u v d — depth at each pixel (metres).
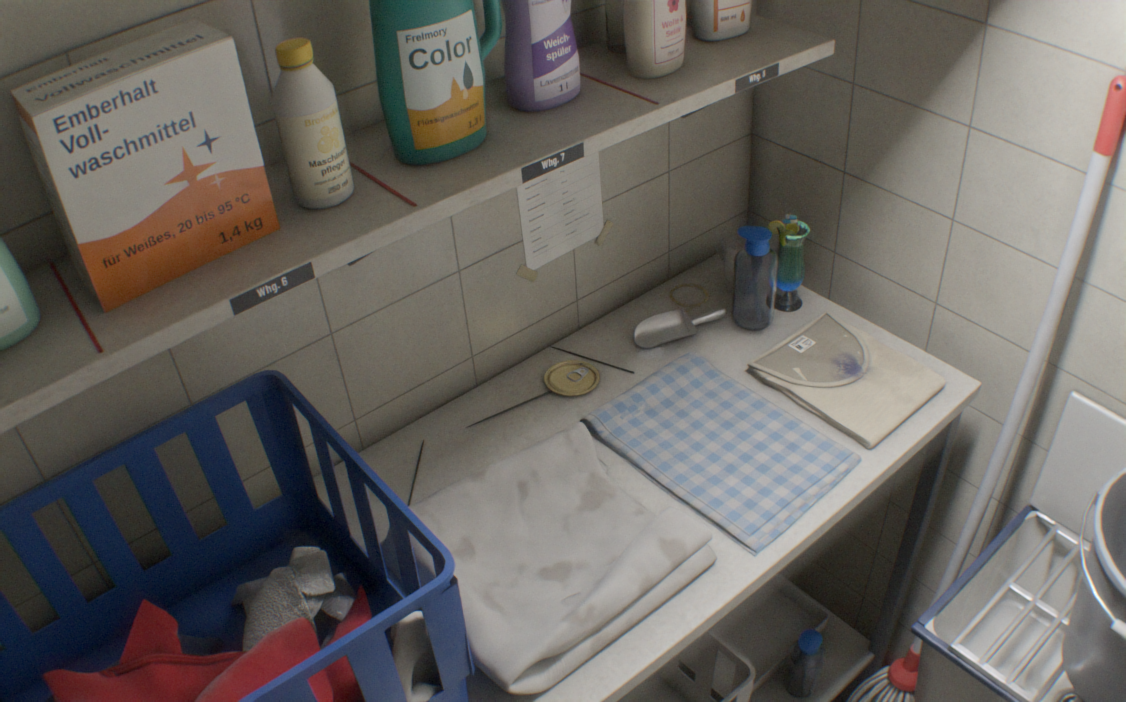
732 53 1.175
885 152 1.338
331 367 1.198
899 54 1.238
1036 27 1.052
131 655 0.846
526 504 1.162
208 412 1.010
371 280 1.176
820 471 1.191
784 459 1.217
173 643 0.857
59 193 0.721
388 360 1.257
